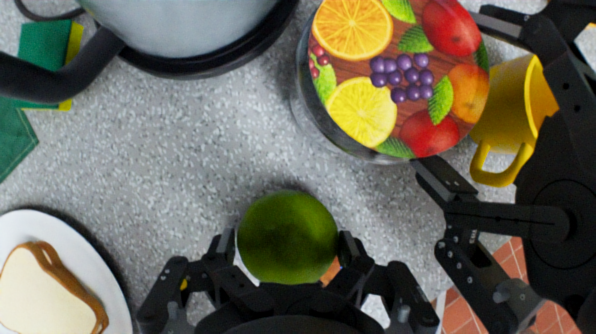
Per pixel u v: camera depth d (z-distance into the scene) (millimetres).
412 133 133
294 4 230
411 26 127
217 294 168
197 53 221
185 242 275
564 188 89
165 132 262
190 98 259
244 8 188
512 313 109
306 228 205
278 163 268
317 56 128
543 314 1304
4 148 258
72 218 270
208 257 182
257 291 145
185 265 175
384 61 129
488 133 230
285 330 98
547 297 93
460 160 270
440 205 157
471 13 128
